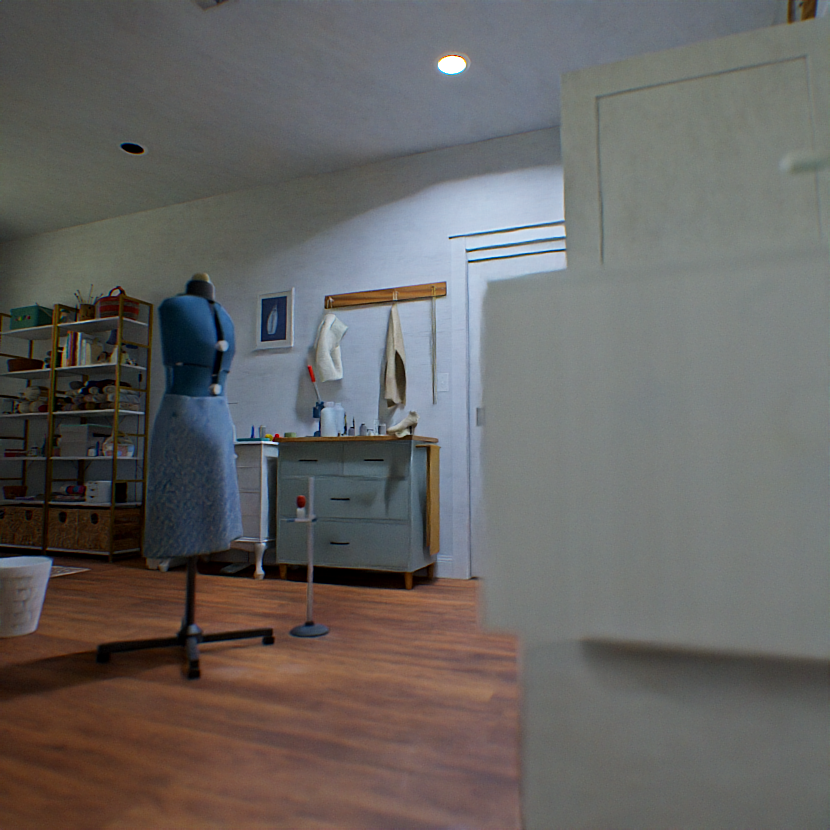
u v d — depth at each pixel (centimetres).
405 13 269.4
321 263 413.7
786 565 58.5
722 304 62.5
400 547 328.2
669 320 64.4
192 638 211.1
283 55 297.2
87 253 499.7
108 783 124.2
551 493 67.5
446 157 385.6
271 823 110.8
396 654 213.7
